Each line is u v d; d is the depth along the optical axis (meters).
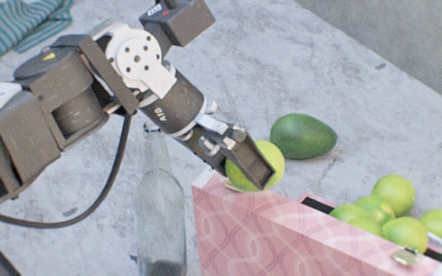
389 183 1.549
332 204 1.500
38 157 0.985
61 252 1.525
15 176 0.998
